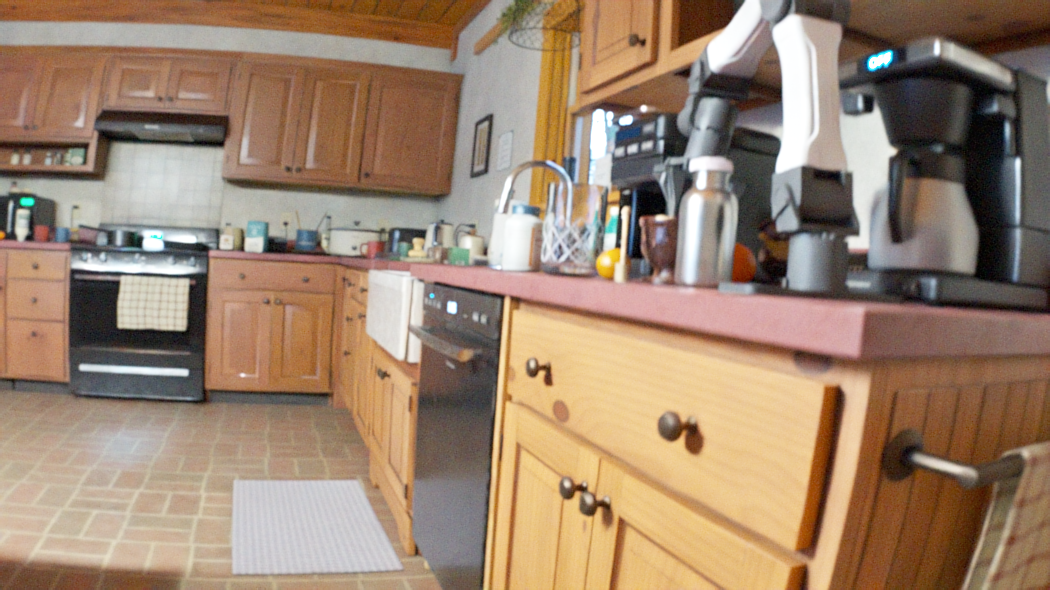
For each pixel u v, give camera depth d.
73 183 3.602
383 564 1.782
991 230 0.755
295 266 3.563
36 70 3.155
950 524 0.527
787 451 0.518
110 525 1.741
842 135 1.272
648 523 0.701
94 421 2.821
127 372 3.249
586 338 0.870
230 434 2.951
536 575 0.972
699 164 0.833
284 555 1.755
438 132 4.058
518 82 3.115
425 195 4.392
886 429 0.481
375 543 1.924
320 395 3.751
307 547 1.833
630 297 0.730
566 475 0.900
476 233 3.559
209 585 1.507
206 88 3.551
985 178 0.763
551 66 2.717
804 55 0.689
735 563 0.561
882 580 0.499
